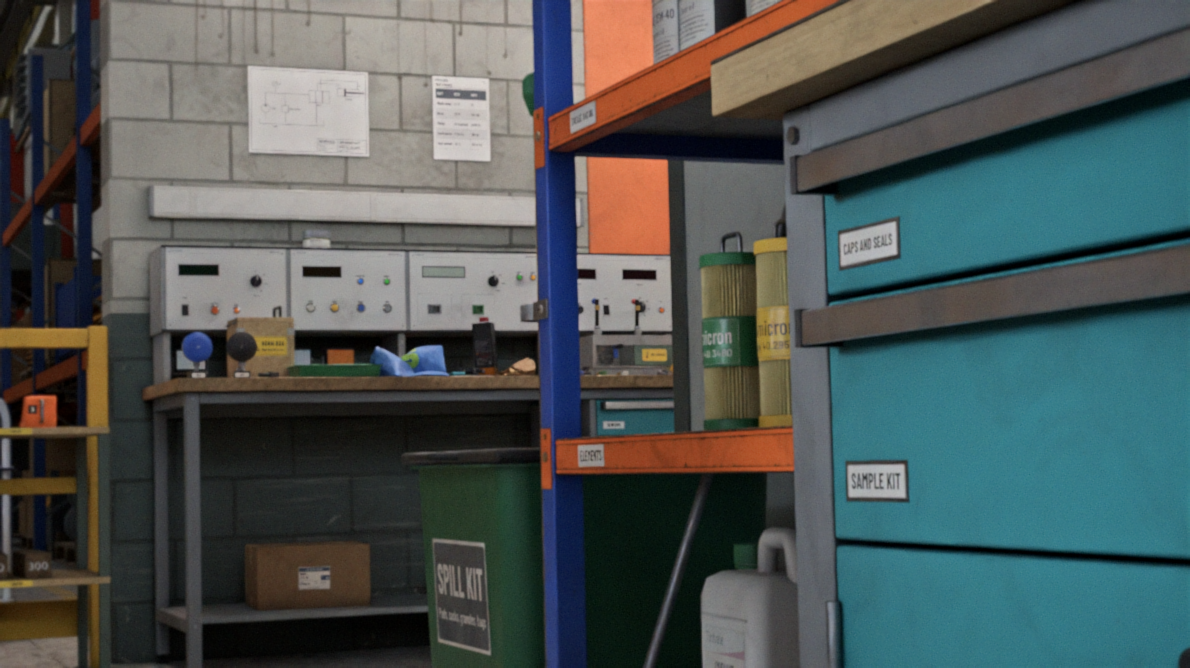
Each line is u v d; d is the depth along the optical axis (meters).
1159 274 0.918
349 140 6.743
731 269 2.170
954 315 1.084
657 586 2.602
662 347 6.633
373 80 6.797
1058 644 1.043
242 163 6.603
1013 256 1.083
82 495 6.197
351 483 6.665
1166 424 0.960
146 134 6.488
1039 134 1.060
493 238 6.922
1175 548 0.953
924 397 1.170
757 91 1.302
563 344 2.397
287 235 6.643
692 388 3.140
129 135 6.467
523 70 7.010
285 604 6.114
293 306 6.374
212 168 6.563
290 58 6.691
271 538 6.549
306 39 6.717
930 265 1.164
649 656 2.428
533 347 6.949
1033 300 1.013
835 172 1.212
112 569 6.347
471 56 6.939
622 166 7.129
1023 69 1.083
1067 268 0.986
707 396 2.182
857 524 1.246
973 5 1.058
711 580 2.315
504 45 6.990
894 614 1.202
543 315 2.403
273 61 6.668
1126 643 0.989
